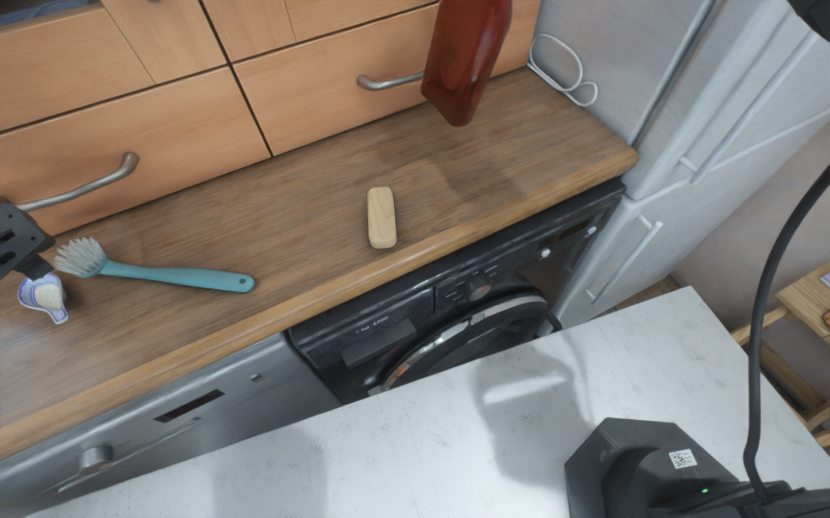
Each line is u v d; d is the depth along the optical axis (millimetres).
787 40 483
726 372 548
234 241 551
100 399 443
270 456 512
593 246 827
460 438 515
